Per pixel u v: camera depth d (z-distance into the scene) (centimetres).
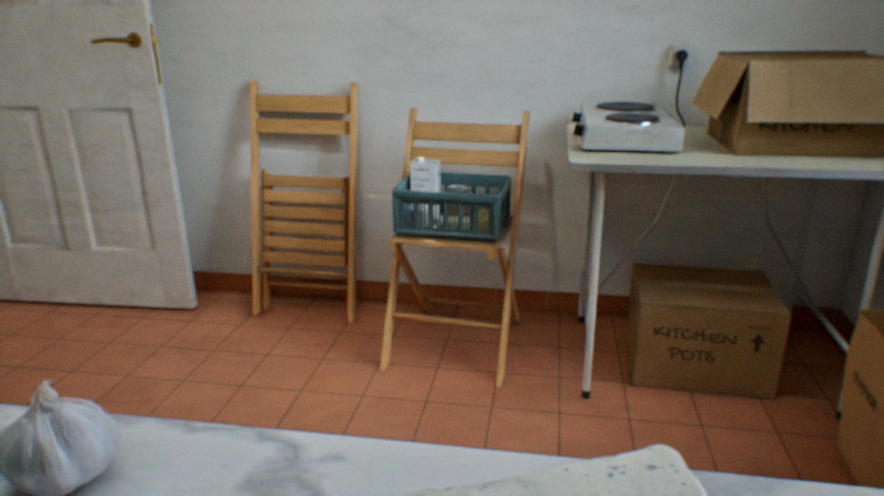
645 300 198.5
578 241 247.3
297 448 35.2
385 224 257.9
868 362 160.0
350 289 247.5
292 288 273.8
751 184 229.9
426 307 252.5
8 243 261.5
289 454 34.7
